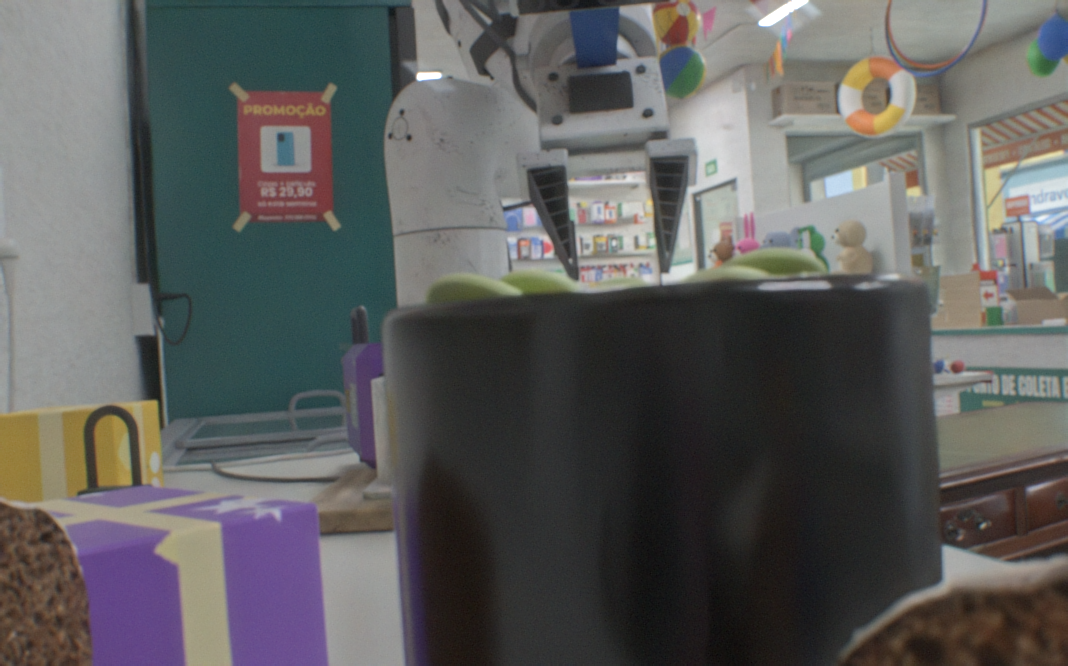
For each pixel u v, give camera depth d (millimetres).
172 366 2278
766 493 143
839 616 147
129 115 2317
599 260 9508
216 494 328
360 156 2389
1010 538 1616
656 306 143
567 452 146
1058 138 8207
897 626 102
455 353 156
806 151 9508
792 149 9759
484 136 706
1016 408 2411
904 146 8550
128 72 2332
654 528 143
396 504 177
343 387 2372
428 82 705
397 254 715
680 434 143
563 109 563
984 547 1584
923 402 162
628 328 143
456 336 156
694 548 143
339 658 379
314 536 296
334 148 2374
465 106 701
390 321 173
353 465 990
